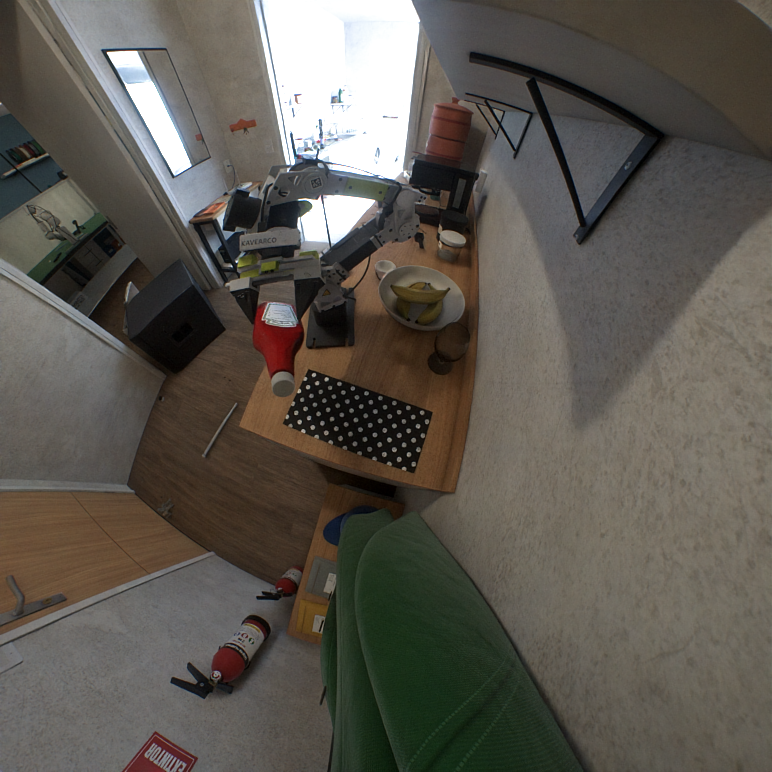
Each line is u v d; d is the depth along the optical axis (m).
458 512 0.386
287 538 1.181
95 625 0.241
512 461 0.273
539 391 0.251
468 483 0.393
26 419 0.447
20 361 0.399
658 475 0.072
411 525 0.322
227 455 1.333
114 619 0.293
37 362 0.473
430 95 0.653
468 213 0.964
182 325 1.283
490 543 0.243
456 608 0.112
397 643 0.078
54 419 0.587
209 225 1.236
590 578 0.089
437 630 0.086
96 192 0.689
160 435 1.328
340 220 2.296
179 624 0.427
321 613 0.670
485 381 0.458
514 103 0.213
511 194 0.406
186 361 1.516
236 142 1.003
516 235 0.378
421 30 0.396
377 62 1.322
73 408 0.698
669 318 0.077
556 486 0.171
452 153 0.829
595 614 0.071
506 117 0.433
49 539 0.339
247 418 0.531
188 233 1.192
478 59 0.064
